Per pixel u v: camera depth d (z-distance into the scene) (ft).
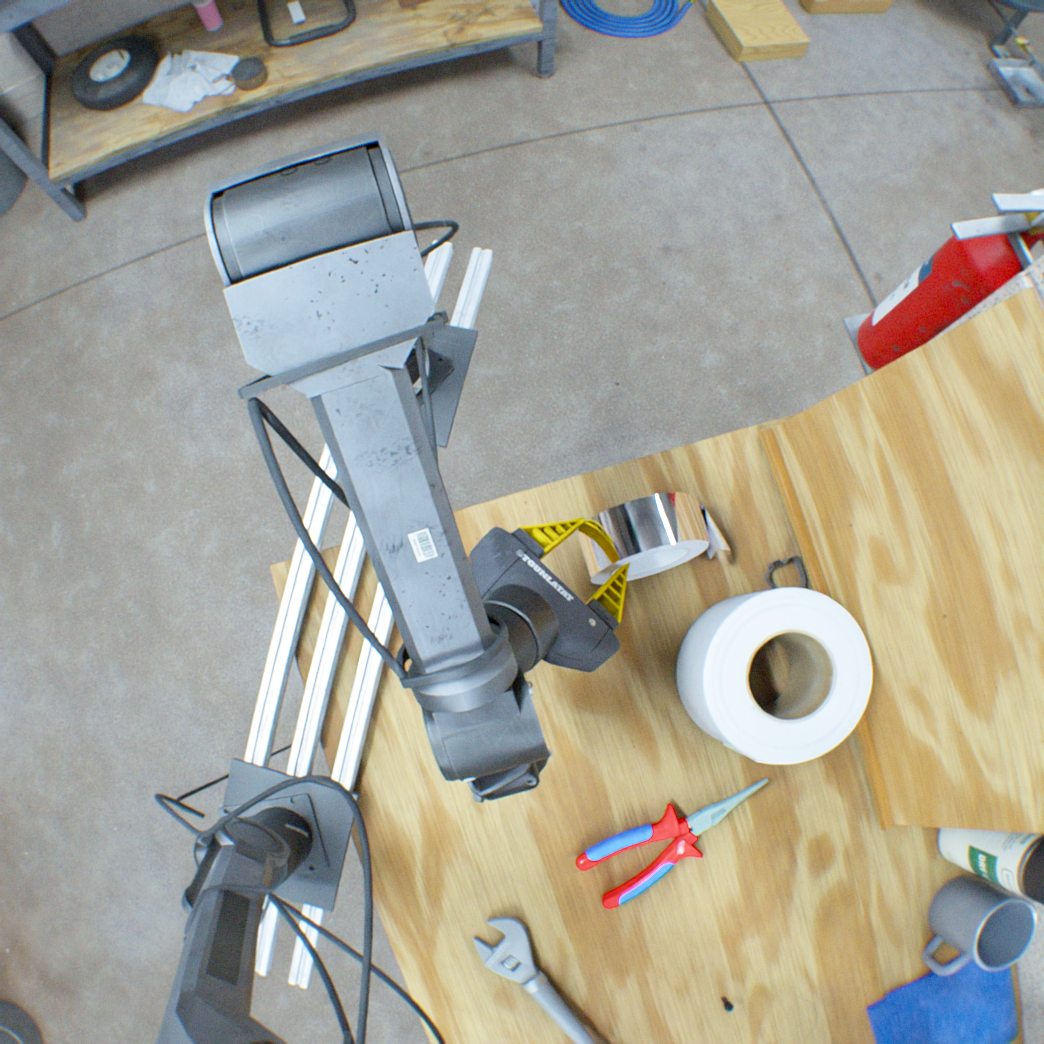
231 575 5.234
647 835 2.084
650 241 5.646
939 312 2.030
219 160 5.804
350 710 2.148
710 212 5.695
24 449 5.393
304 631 2.251
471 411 5.420
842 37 6.080
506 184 5.730
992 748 1.734
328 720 2.208
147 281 5.616
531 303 5.555
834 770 2.178
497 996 2.067
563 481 2.323
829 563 2.209
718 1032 2.038
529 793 2.175
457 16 5.227
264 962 2.017
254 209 0.868
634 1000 2.062
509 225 5.666
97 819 4.935
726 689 1.882
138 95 5.141
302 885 2.043
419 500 1.032
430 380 2.270
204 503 5.317
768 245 5.650
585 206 5.696
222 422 5.415
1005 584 1.638
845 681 1.882
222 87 5.096
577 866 2.093
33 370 5.503
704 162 5.778
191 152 5.826
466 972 2.081
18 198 5.781
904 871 2.118
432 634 1.126
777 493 2.317
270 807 2.062
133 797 4.969
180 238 5.677
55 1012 4.644
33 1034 4.482
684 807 2.165
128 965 4.744
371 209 0.884
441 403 2.272
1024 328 1.438
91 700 5.081
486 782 1.414
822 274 5.613
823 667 1.956
